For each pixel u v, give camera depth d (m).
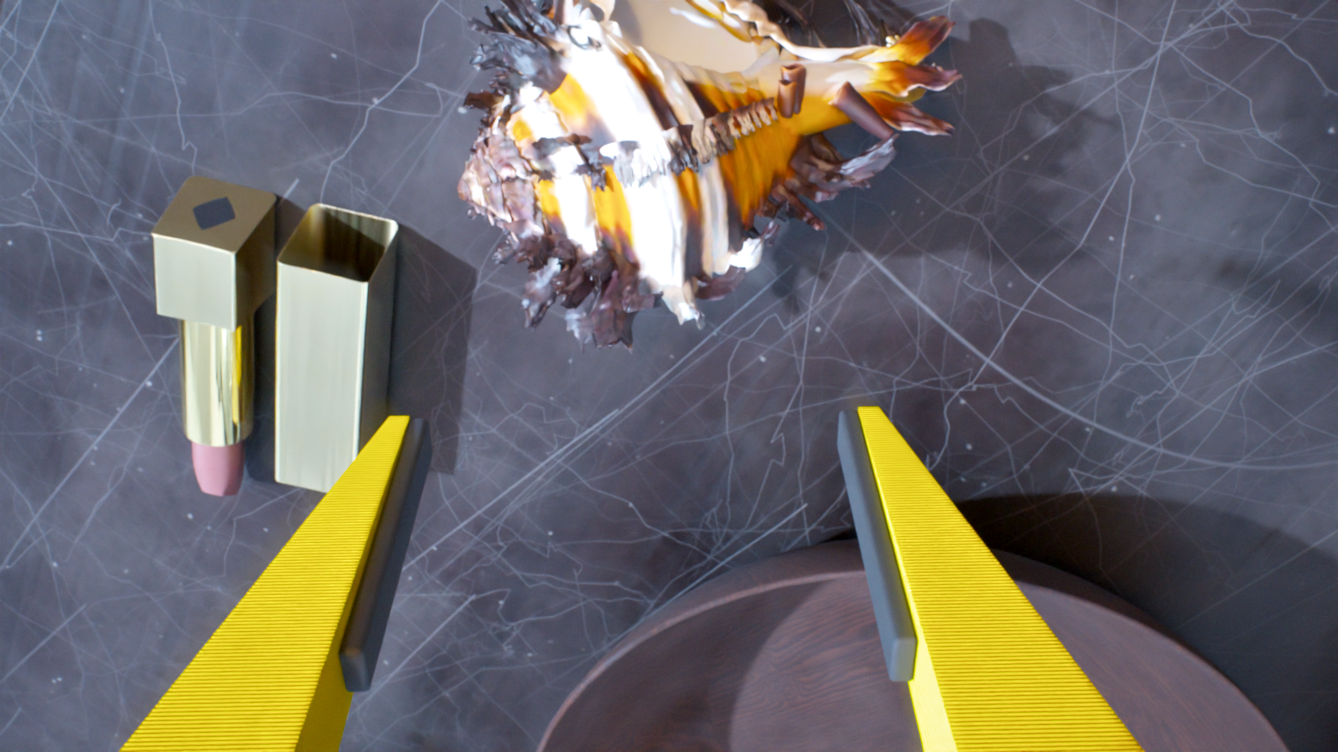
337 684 0.093
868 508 0.107
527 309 0.198
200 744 0.083
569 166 0.172
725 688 0.311
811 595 0.292
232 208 0.252
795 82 0.188
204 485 0.281
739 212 0.186
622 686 0.281
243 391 0.268
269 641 0.092
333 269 0.265
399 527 0.107
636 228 0.176
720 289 0.182
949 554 0.099
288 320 0.249
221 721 0.084
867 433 0.116
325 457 0.266
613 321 0.172
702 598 0.236
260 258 0.256
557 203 0.177
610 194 0.175
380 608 0.099
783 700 0.310
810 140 0.200
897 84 0.198
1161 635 0.222
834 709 0.310
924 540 0.101
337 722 0.093
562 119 0.175
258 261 0.255
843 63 0.198
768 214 0.193
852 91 0.190
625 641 0.244
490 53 0.196
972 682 0.086
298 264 0.256
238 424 0.271
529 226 0.180
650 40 0.206
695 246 0.181
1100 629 0.269
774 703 0.311
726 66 0.206
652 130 0.169
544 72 0.175
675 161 0.170
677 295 0.183
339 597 0.096
